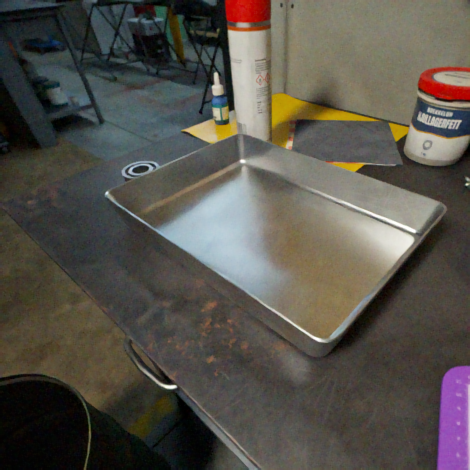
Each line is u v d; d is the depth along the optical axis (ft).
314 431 0.776
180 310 1.047
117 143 9.137
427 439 0.757
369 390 0.843
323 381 0.864
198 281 1.137
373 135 1.942
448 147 1.586
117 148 8.900
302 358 0.914
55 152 8.825
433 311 1.019
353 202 1.397
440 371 0.876
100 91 12.702
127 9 16.738
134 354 1.330
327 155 1.770
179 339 0.969
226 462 3.371
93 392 3.946
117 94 12.368
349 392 0.841
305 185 1.524
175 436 3.564
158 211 1.428
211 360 0.916
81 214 1.451
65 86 13.329
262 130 1.674
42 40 18.905
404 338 0.952
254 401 0.830
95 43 16.834
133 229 1.311
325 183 1.446
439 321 0.991
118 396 3.902
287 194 1.500
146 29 14.249
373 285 1.085
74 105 9.633
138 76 14.124
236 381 0.870
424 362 0.896
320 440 0.761
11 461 2.448
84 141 9.298
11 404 2.172
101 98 12.072
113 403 3.843
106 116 10.701
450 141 1.561
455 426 0.767
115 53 17.329
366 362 0.900
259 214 1.392
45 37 19.523
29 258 5.735
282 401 0.829
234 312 1.035
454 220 1.350
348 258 1.182
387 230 1.292
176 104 11.366
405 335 0.959
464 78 1.486
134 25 14.542
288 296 1.060
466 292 1.071
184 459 3.401
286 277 1.121
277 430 0.779
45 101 9.908
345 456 0.736
